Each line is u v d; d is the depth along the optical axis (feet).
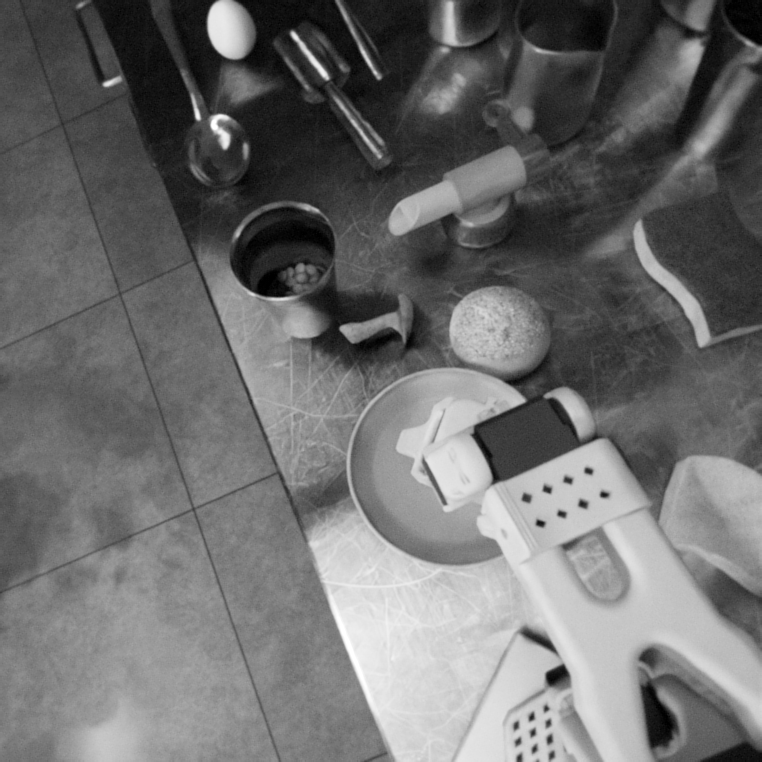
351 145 2.005
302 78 2.088
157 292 5.240
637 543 0.785
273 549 4.484
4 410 5.199
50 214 5.667
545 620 0.800
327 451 1.747
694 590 0.753
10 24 6.427
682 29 1.903
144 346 5.123
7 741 4.457
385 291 1.846
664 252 1.636
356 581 1.639
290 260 1.802
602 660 0.748
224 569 4.509
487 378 1.637
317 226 1.619
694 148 1.753
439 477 0.954
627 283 1.722
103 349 5.185
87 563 4.708
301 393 1.808
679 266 1.618
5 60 6.300
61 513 4.856
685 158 1.790
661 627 0.747
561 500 0.797
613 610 0.764
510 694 1.453
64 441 5.020
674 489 1.492
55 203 5.691
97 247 5.475
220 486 4.683
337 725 4.097
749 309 1.558
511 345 1.622
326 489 1.719
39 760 4.381
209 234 2.011
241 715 4.220
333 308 1.766
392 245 1.883
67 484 4.913
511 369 1.643
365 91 2.051
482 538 1.591
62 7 6.357
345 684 4.155
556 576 0.792
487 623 1.555
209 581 4.505
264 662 4.286
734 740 0.866
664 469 1.577
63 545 4.782
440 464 0.946
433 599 1.593
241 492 4.641
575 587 0.783
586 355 1.689
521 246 1.807
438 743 1.503
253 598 4.416
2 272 5.588
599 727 0.727
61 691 4.483
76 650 4.544
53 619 4.638
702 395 1.608
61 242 5.560
